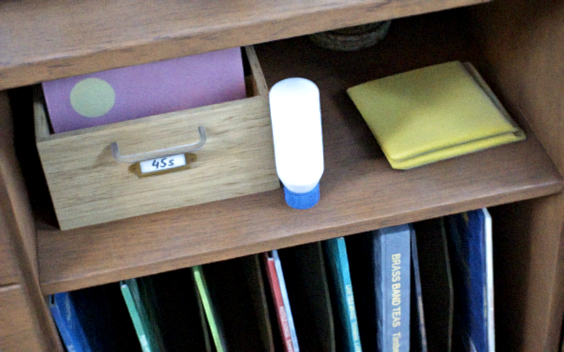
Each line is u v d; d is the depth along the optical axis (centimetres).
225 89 103.7
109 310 144.3
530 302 122.1
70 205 103.0
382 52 122.6
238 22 84.6
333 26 86.4
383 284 111.8
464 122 108.8
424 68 116.3
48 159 99.0
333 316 136.6
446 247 125.5
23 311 98.0
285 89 97.2
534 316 121.6
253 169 104.6
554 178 104.8
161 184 103.6
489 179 105.4
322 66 121.6
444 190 104.7
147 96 102.5
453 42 123.0
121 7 87.4
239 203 105.7
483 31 120.0
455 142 107.2
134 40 83.8
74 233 104.4
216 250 101.3
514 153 108.0
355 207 104.0
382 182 106.3
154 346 117.7
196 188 104.7
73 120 102.4
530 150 108.1
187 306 144.7
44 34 85.4
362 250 119.6
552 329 118.7
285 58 123.3
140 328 109.2
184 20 85.3
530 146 108.5
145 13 86.5
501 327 135.3
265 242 101.9
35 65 83.2
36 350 101.5
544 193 105.1
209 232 103.0
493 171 106.2
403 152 106.4
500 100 114.4
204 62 101.8
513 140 108.7
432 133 107.9
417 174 106.8
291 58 123.2
